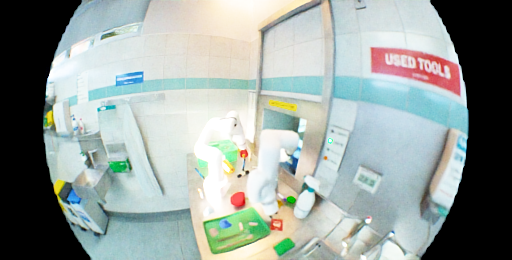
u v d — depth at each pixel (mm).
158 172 942
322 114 505
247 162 1026
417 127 171
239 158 1080
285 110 735
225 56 1013
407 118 207
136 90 700
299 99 633
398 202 194
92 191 278
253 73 1092
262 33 867
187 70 888
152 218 928
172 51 775
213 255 296
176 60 816
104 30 313
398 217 167
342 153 437
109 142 614
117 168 637
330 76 444
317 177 579
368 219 248
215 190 618
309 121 586
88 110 418
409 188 167
